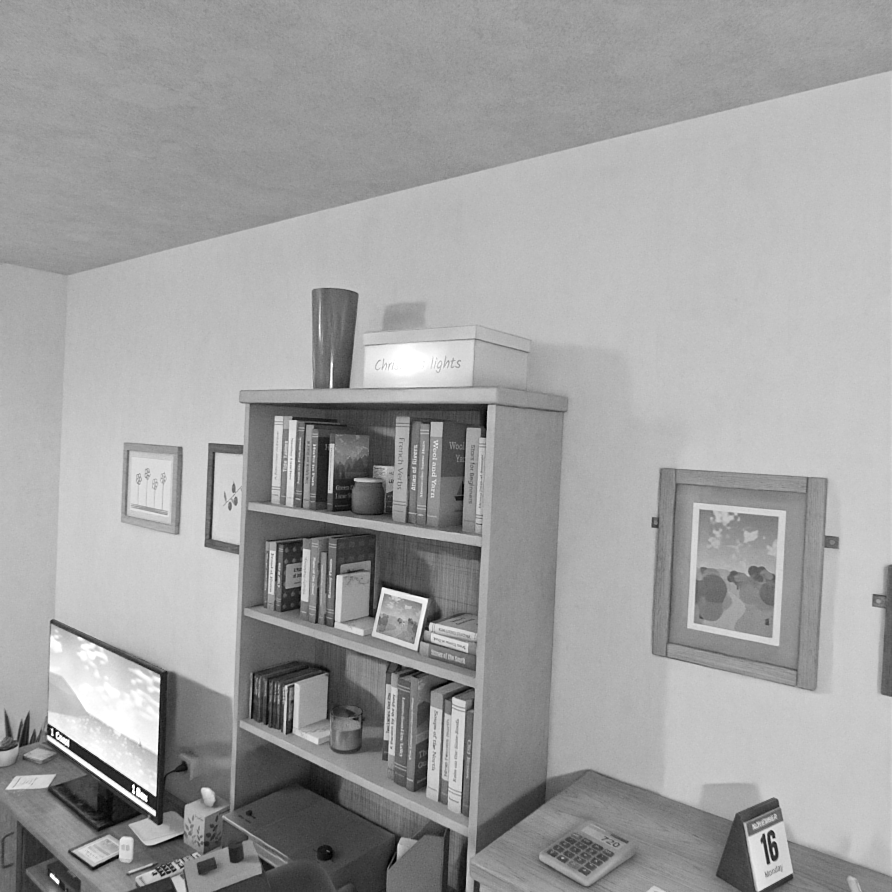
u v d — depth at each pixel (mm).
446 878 1647
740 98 1322
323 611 1720
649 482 1457
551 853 1165
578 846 1185
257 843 1687
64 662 2609
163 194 2019
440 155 1658
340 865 1593
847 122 1240
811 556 1242
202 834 2176
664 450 1438
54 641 2666
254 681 1865
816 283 1267
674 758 1412
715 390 1376
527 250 1653
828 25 1081
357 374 2000
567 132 1505
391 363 1553
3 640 3035
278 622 1765
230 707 2347
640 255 1478
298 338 2164
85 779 2567
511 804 1462
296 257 2178
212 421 2443
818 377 1262
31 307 3070
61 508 3177
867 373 1214
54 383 3160
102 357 2958
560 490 1586
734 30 1108
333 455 1708
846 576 1228
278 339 2225
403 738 1540
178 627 2553
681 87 1293
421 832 1674
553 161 1614
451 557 1749
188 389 2541
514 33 1146
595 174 1547
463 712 1436
